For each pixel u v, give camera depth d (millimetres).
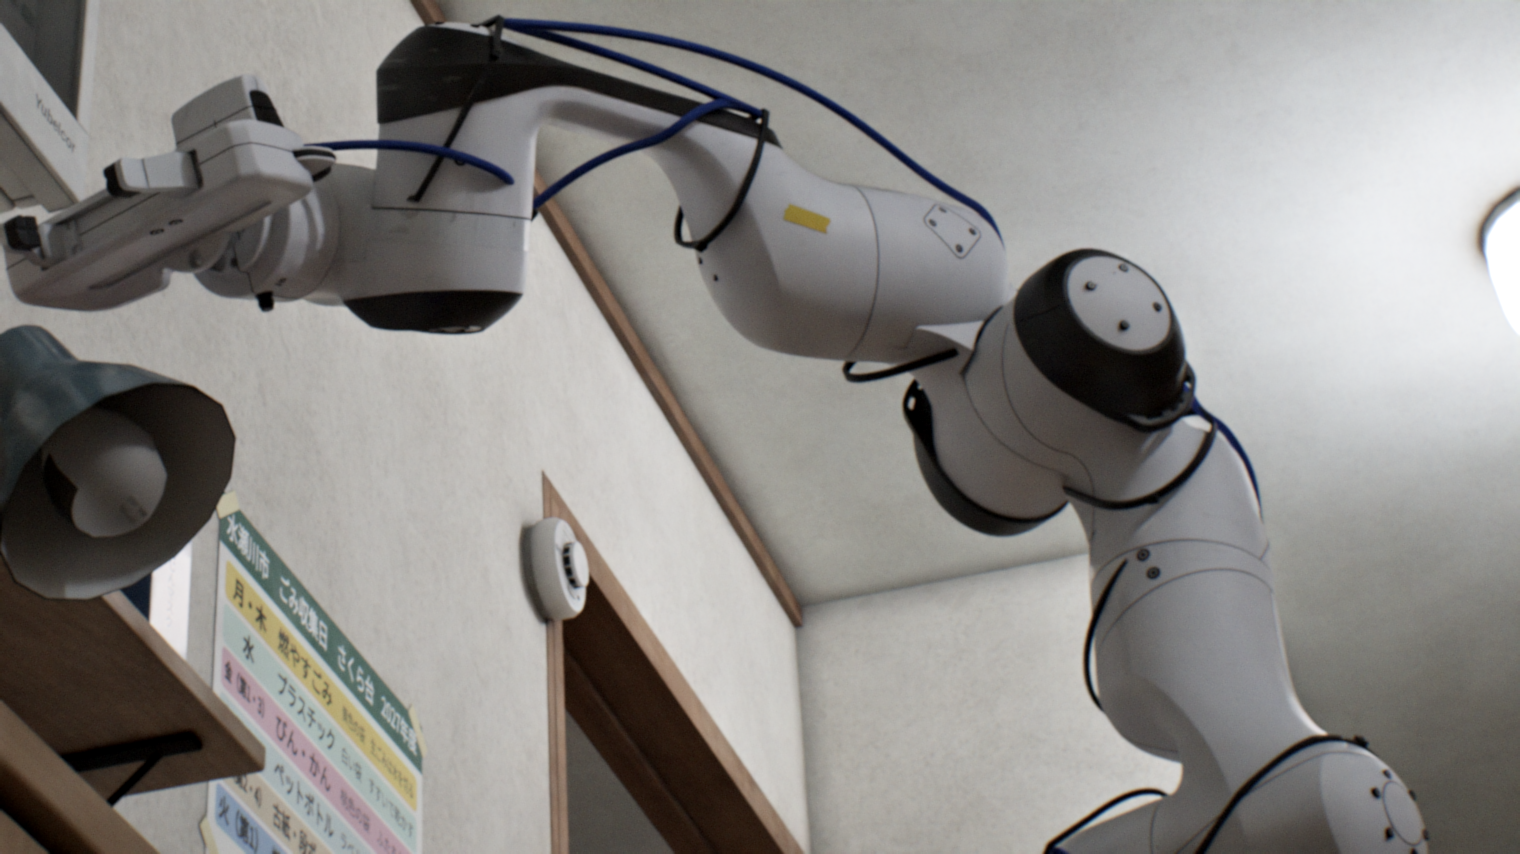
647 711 3904
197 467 1658
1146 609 1917
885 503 4360
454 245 1924
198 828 2483
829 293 1994
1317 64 3625
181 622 2226
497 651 3275
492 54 1932
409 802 2932
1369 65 3626
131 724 2129
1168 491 1952
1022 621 4442
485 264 1929
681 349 4070
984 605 4477
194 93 2824
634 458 3950
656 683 3849
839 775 4410
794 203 1998
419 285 1927
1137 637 1910
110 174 1813
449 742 3075
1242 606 1912
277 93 3026
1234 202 3827
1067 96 3669
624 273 3940
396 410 3146
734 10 3550
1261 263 3925
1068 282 1967
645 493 3962
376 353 3127
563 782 3378
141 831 2386
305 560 2825
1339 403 4168
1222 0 3537
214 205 1847
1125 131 3720
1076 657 4382
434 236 1925
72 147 2285
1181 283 3958
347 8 3282
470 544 3270
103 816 1308
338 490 2942
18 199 2286
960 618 4479
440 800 3015
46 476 1610
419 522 3136
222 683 2587
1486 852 5199
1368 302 3989
